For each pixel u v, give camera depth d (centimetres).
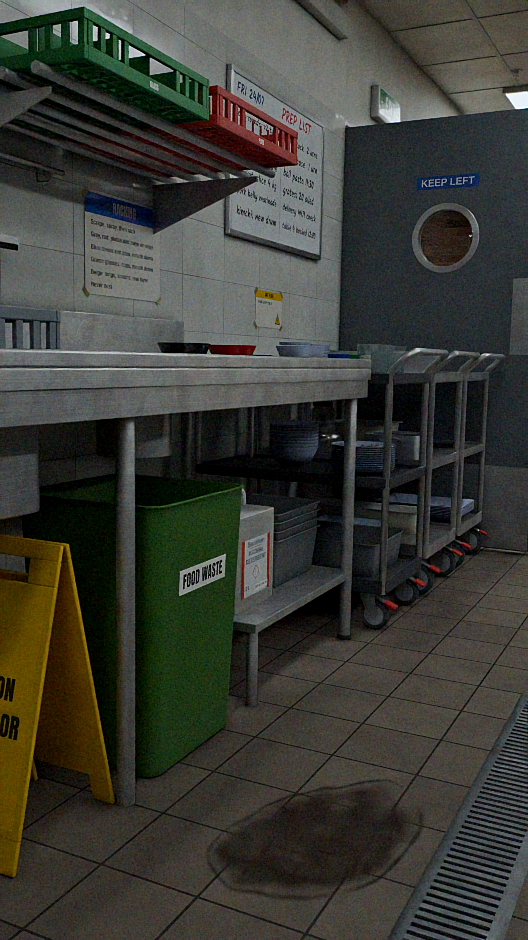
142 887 147.3
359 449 296.4
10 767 152.0
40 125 217.3
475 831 166.1
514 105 589.3
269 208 359.3
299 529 266.5
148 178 283.8
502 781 186.5
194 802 176.0
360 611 313.4
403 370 335.4
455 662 261.7
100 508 180.3
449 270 413.5
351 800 177.9
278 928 137.4
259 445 357.5
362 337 436.9
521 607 322.6
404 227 421.4
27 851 157.4
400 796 180.0
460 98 588.8
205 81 215.7
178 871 152.2
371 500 437.5
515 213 397.6
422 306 421.5
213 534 195.8
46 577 154.3
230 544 203.7
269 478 300.6
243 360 196.3
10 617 156.5
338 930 137.2
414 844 162.1
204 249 318.6
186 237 307.0
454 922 138.9
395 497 419.9
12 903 142.4
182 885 148.1
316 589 256.8
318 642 277.8
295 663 258.1
